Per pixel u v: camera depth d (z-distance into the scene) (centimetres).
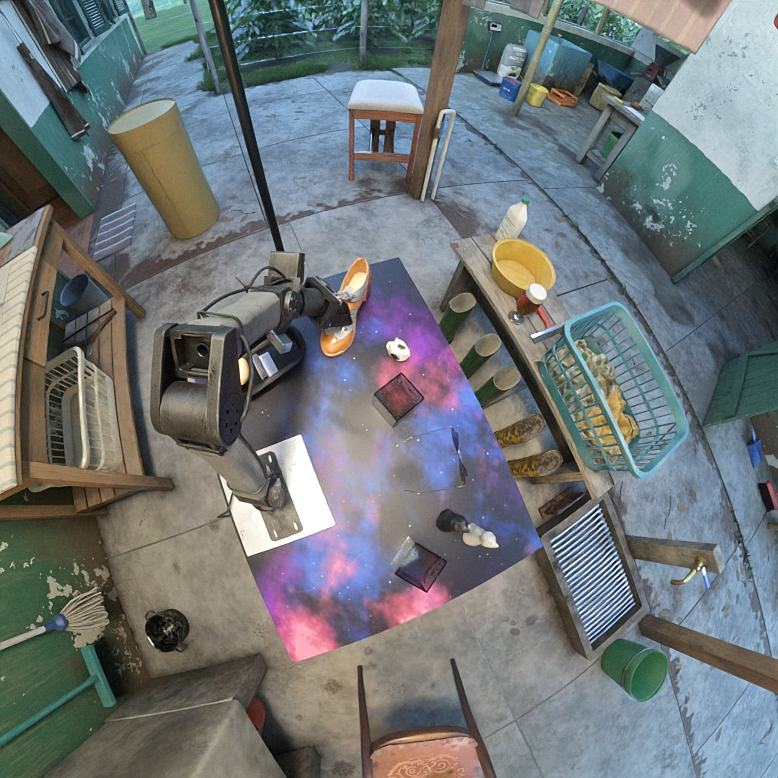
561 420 102.8
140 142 101.0
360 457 66.4
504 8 226.7
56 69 116.7
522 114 275.5
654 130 152.0
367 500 63.7
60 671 58.1
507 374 123.1
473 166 217.3
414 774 60.9
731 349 187.3
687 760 82.1
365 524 62.1
